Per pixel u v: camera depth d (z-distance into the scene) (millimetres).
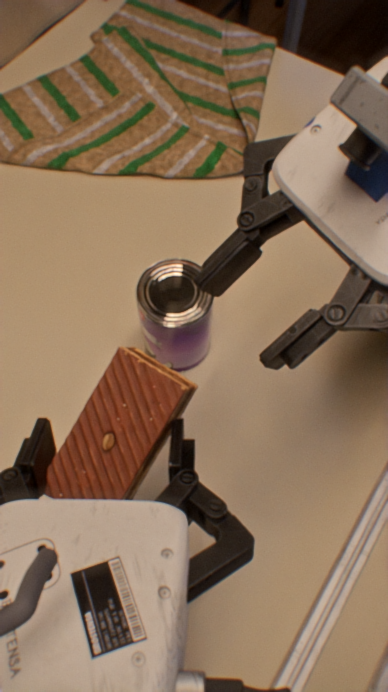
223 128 727
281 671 434
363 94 209
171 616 218
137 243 647
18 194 682
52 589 223
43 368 574
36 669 197
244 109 713
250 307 607
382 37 1974
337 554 491
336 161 270
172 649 211
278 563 488
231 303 609
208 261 310
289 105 751
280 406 554
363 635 462
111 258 638
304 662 437
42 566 170
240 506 510
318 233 315
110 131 720
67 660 199
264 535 498
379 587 479
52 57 798
